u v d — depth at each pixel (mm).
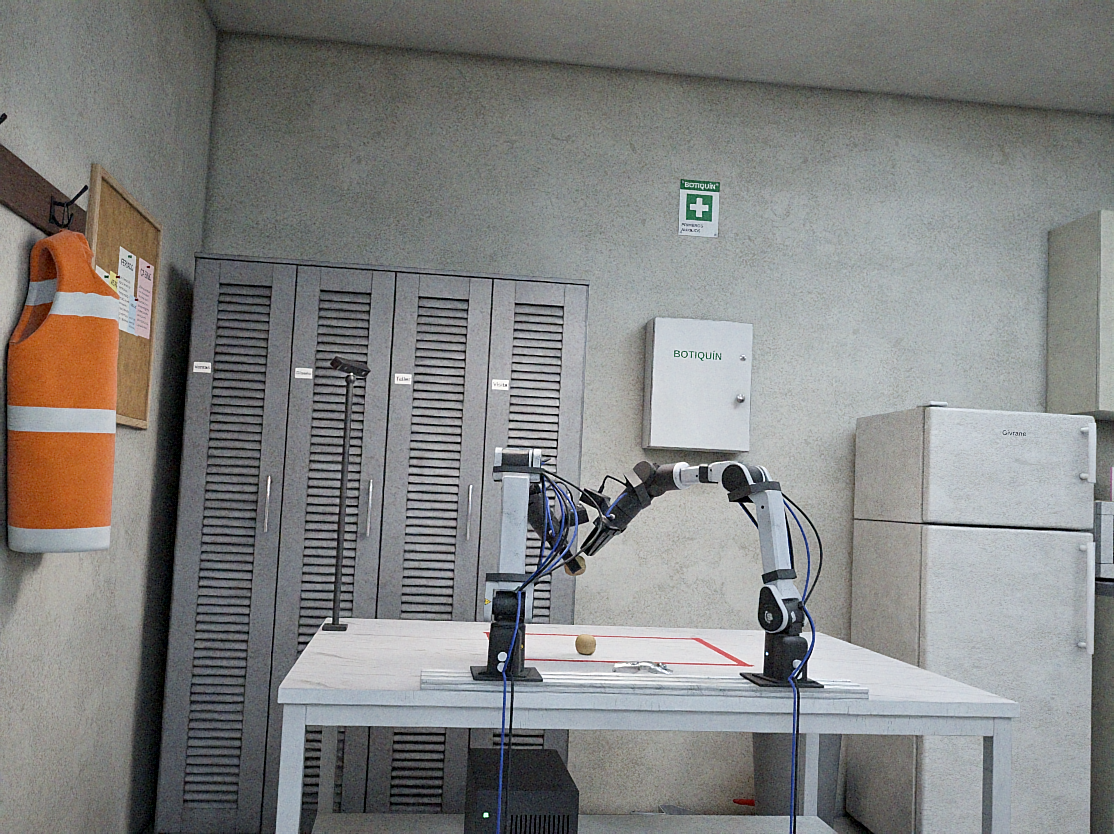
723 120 3976
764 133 3992
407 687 1959
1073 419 3365
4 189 2007
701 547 3861
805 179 4000
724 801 3811
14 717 2240
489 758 2501
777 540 2107
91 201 2521
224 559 3180
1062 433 3357
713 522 3872
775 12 3431
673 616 3832
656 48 3746
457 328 3316
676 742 3804
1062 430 3358
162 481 3346
